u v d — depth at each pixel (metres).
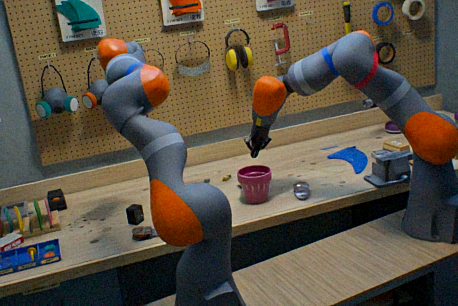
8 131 2.590
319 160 2.740
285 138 2.991
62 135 2.643
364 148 2.818
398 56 3.068
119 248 2.146
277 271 2.051
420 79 3.150
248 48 2.733
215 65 2.773
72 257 2.124
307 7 2.835
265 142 2.447
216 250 1.735
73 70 2.578
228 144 2.903
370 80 1.984
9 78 2.530
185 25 2.676
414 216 2.154
